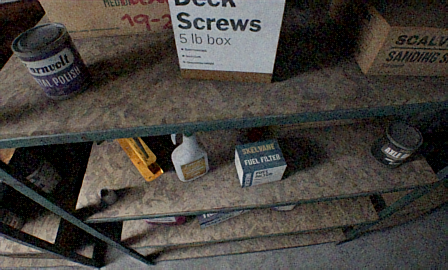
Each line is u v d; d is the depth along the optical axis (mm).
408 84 405
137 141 637
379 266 1341
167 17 499
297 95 393
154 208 706
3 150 852
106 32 520
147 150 729
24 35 359
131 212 699
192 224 1060
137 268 1384
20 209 1112
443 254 1354
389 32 349
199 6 319
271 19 321
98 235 812
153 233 1038
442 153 1808
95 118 374
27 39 354
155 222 1010
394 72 411
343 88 401
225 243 1354
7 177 452
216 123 381
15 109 393
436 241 1404
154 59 467
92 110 385
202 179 761
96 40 522
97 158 820
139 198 726
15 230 801
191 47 373
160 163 802
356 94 392
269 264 1381
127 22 502
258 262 1390
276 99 388
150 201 719
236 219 1069
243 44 357
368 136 846
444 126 1813
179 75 433
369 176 748
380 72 413
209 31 346
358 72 427
